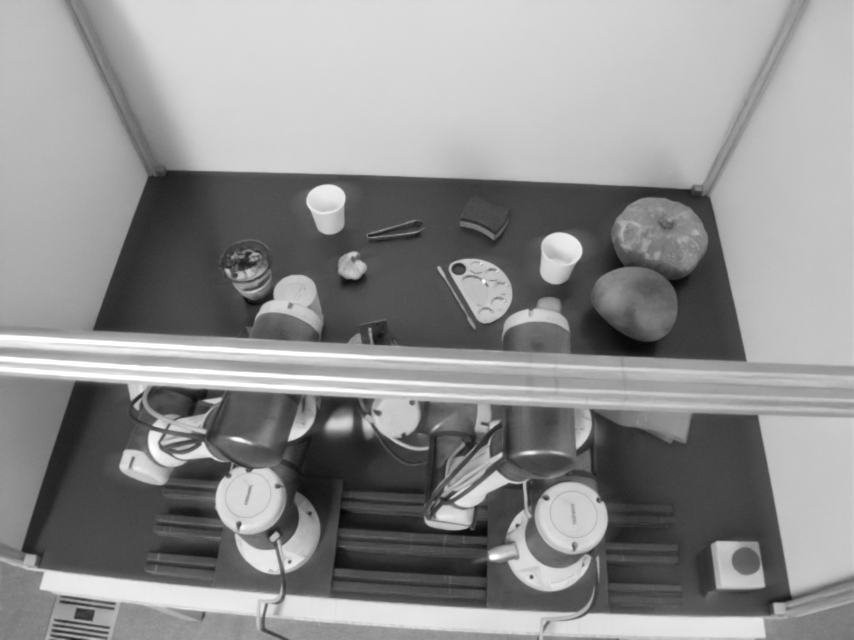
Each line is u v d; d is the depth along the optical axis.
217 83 1.237
